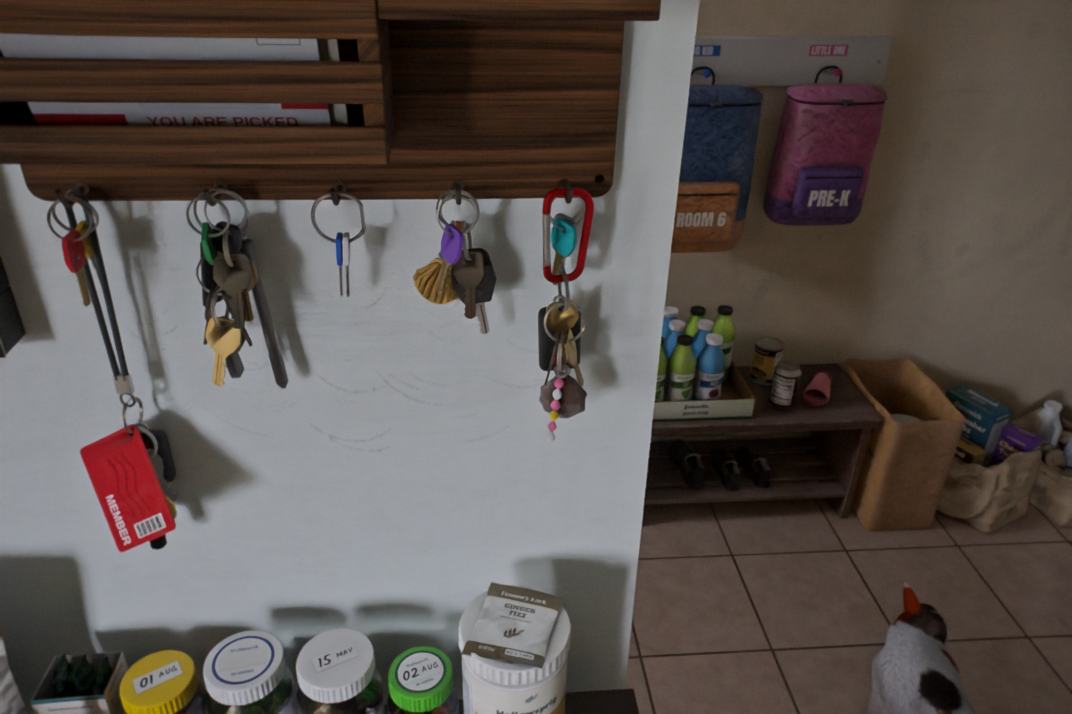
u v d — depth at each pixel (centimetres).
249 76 45.4
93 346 62.8
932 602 207.2
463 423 69.3
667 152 59.3
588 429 70.8
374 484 71.6
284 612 77.9
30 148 46.3
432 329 64.7
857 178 194.4
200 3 43.5
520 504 74.2
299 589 76.7
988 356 245.3
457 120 55.6
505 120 55.9
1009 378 250.0
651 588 208.6
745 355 237.7
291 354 64.6
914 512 226.9
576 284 63.8
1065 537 229.3
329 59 47.8
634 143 58.8
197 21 43.9
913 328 238.2
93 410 65.5
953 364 245.7
